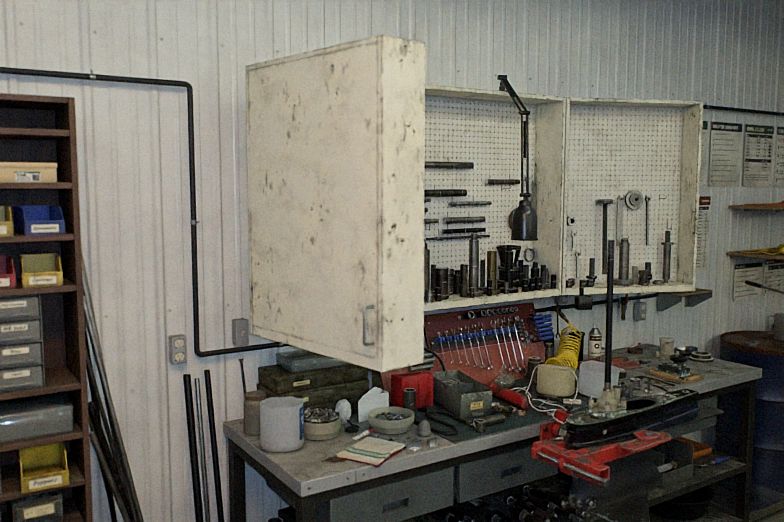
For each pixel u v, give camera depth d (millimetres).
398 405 2978
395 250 2102
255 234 2569
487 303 3295
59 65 2454
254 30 2817
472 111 3389
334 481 2339
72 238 2245
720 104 4507
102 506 2649
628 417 2567
